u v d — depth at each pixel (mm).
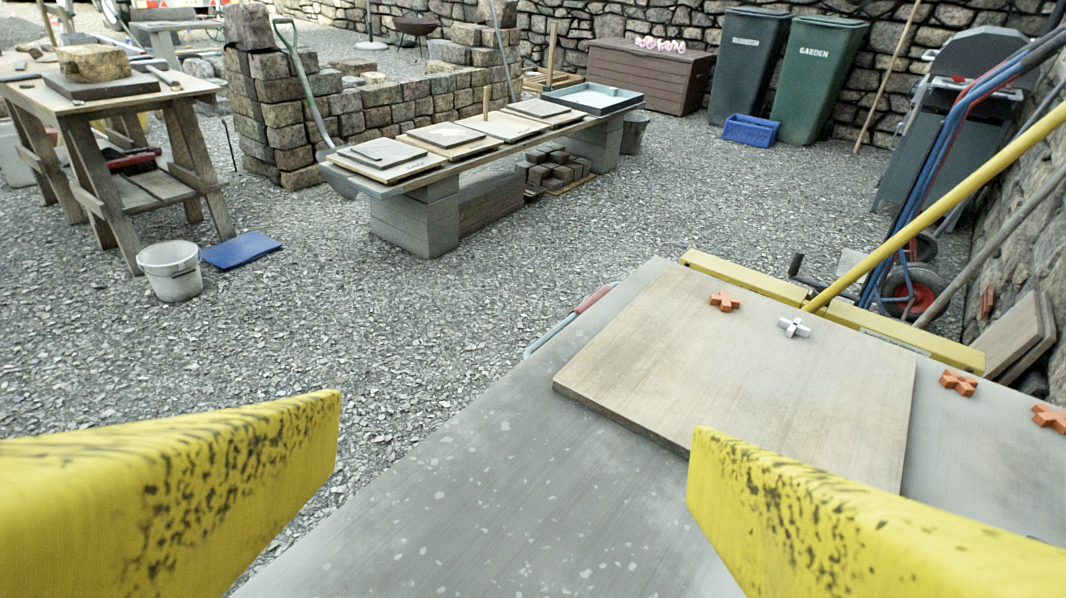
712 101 4997
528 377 804
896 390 807
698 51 5330
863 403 778
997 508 660
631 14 5737
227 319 2161
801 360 853
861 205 3643
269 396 1824
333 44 7350
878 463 685
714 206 3474
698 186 3745
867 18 4601
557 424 730
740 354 855
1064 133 2300
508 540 584
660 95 5262
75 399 1754
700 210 3404
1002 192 3105
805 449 697
